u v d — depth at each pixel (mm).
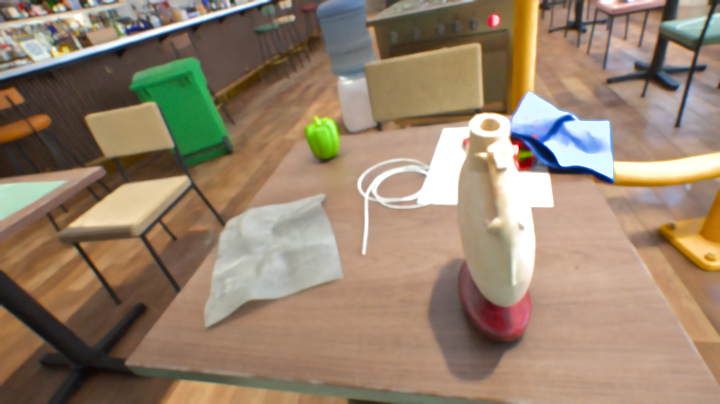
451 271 458
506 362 346
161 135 1603
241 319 470
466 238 310
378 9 9962
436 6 1887
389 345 389
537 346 352
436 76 1203
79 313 1727
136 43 3291
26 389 1404
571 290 396
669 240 1300
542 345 352
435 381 346
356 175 730
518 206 268
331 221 612
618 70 2734
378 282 470
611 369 320
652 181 1072
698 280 1155
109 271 1978
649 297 368
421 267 475
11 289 1149
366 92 2747
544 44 3752
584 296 386
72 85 3020
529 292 381
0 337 1709
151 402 1230
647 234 1357
